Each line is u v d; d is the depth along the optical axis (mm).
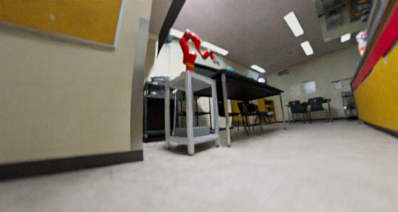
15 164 456
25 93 518
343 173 413
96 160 670
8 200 308
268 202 331
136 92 895
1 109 456
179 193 425
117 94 813
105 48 798
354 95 1827
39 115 543
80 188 424
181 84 1440
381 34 565
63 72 634
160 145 1508
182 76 1147
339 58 3431
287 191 370
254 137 1726
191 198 391
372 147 637
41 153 524
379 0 1460
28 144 499
